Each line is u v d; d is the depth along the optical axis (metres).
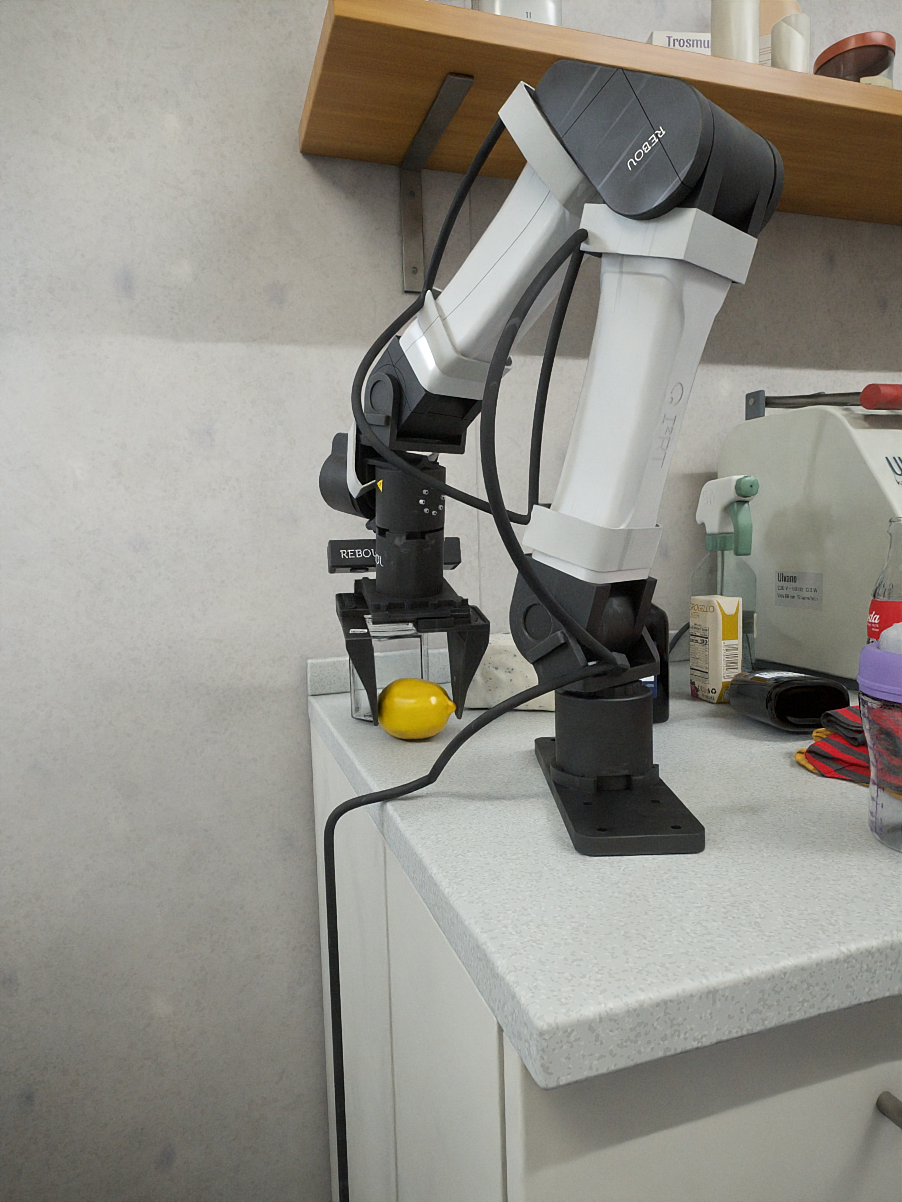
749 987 0.296
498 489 0.345
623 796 0.460
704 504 0.820
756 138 0.411
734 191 0.404
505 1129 0.320
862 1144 0.356
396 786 0.525
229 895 0.840
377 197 0.831
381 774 0.553
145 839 0.808
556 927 0.332
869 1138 0.358
